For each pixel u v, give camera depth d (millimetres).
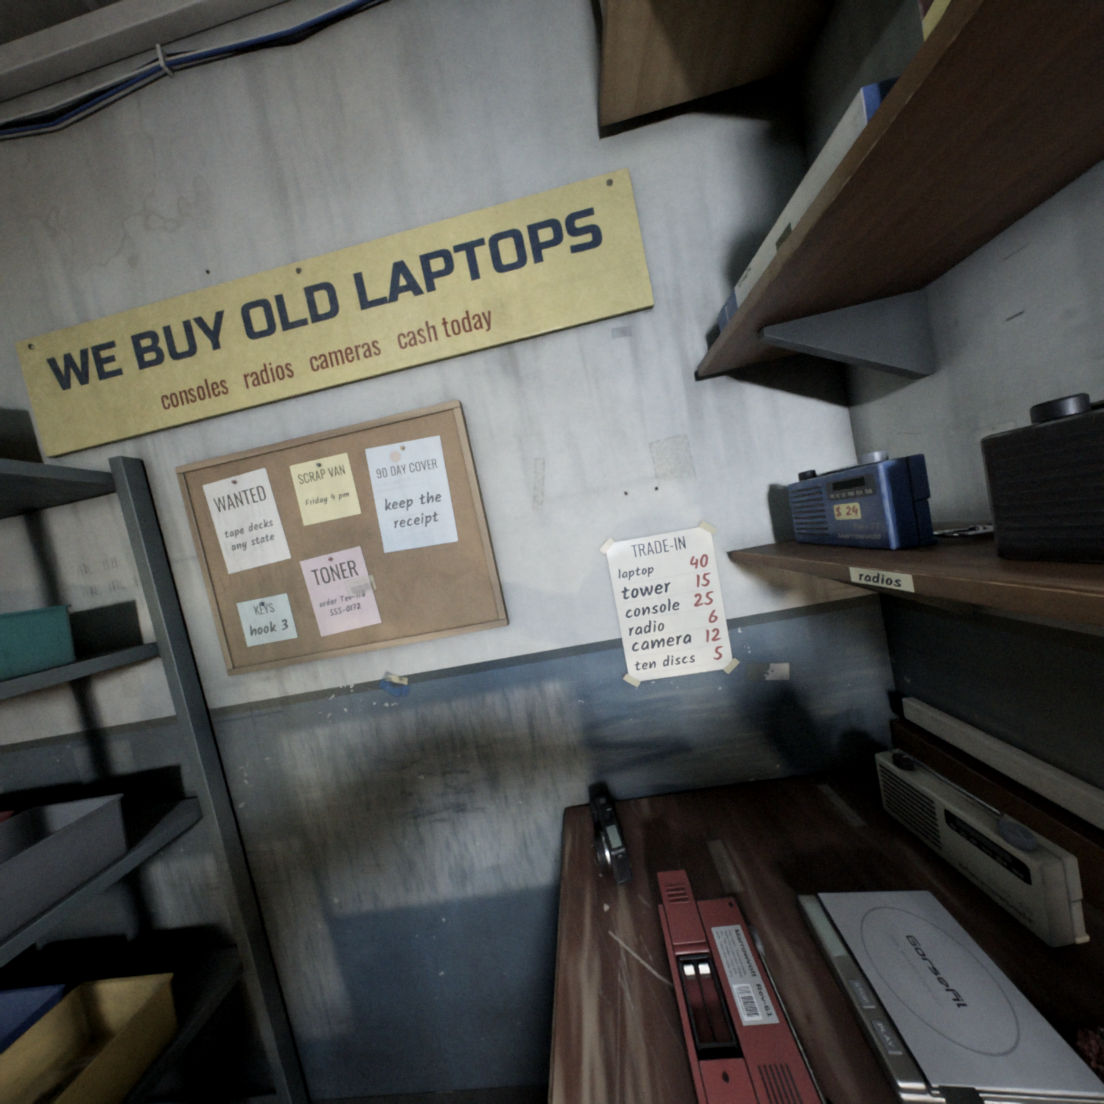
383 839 666
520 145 571
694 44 466
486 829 650
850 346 424
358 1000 692
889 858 443
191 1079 733
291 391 613
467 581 608
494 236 572
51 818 569
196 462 626
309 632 635
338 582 624
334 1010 697
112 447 657
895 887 411
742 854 485
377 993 688
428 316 588
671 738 614
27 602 691
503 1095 680
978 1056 271
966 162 249
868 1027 297
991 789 440
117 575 673
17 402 665
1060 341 317
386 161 588
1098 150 262
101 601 679
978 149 241
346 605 626
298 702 662
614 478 593
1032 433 216
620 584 600
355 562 619
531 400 595
